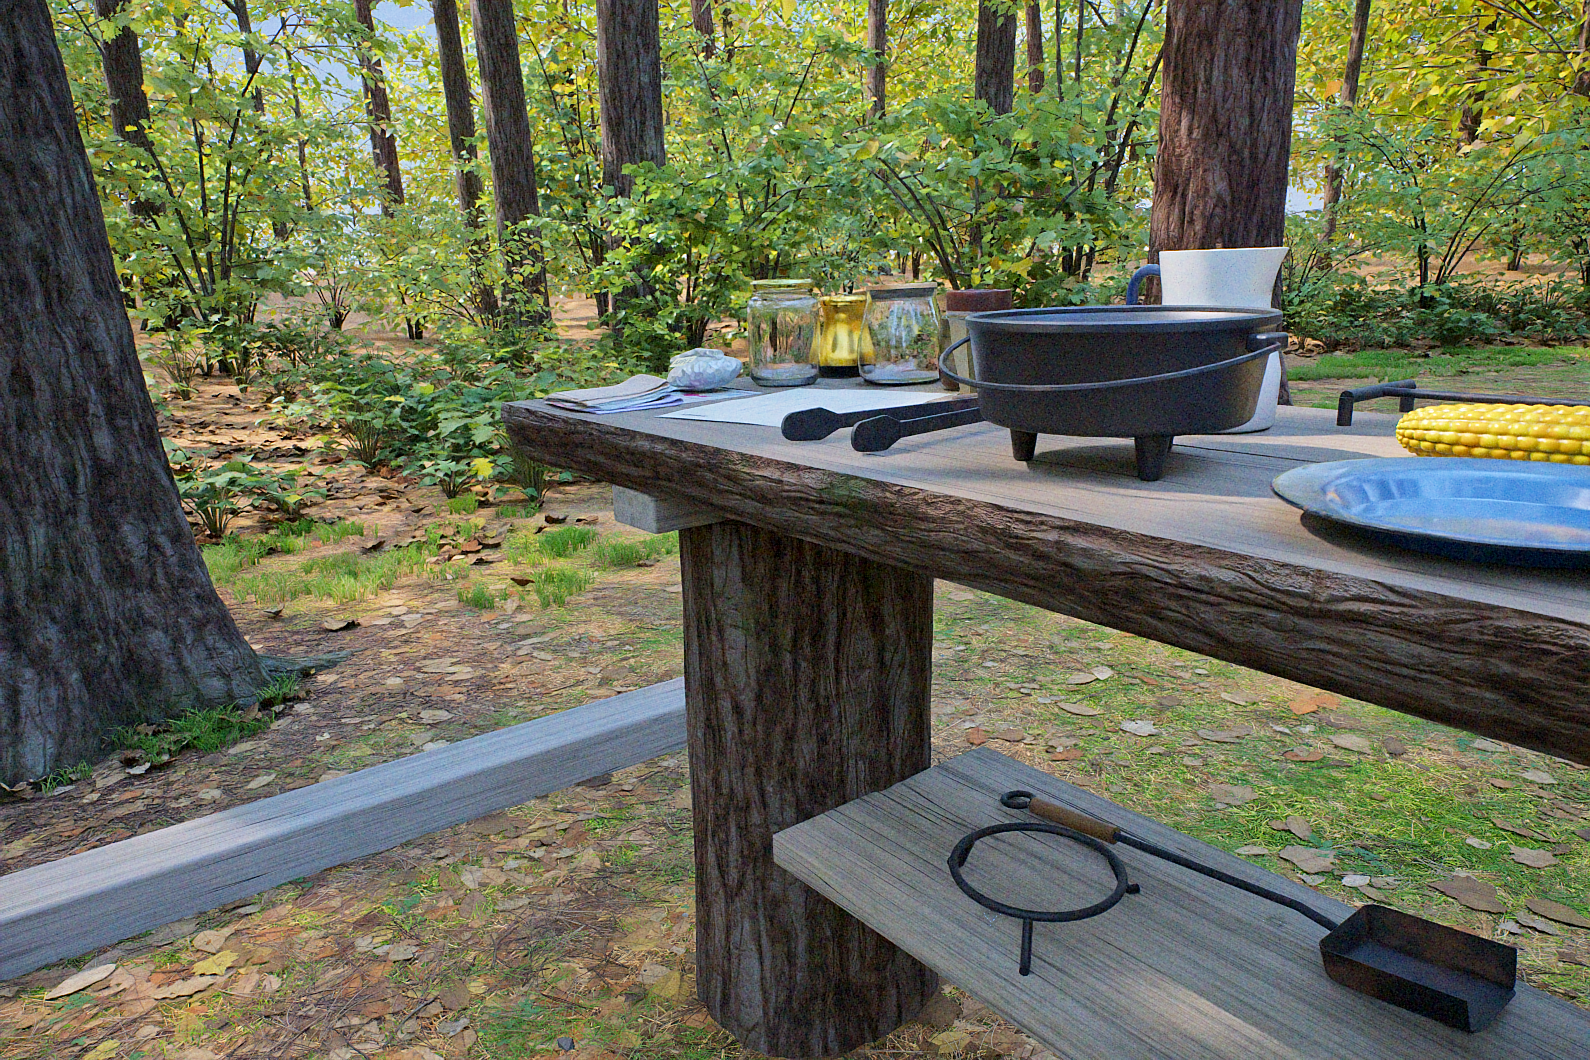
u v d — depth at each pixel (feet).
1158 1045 2.834
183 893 5.397
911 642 4.163
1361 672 1.812
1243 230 16.235
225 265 28.931
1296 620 1.851
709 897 4.477
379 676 8.489
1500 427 2.489
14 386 6.809
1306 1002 2.986
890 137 21.894
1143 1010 2.962
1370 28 92.270
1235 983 3.064
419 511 14.014
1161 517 2.170
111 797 6.679
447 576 11.176
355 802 5.897
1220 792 6.336
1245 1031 2.880
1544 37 123.654
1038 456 2.860
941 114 26.267
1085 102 23.517
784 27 99.981
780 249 25.973
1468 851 5.709
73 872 5.319
